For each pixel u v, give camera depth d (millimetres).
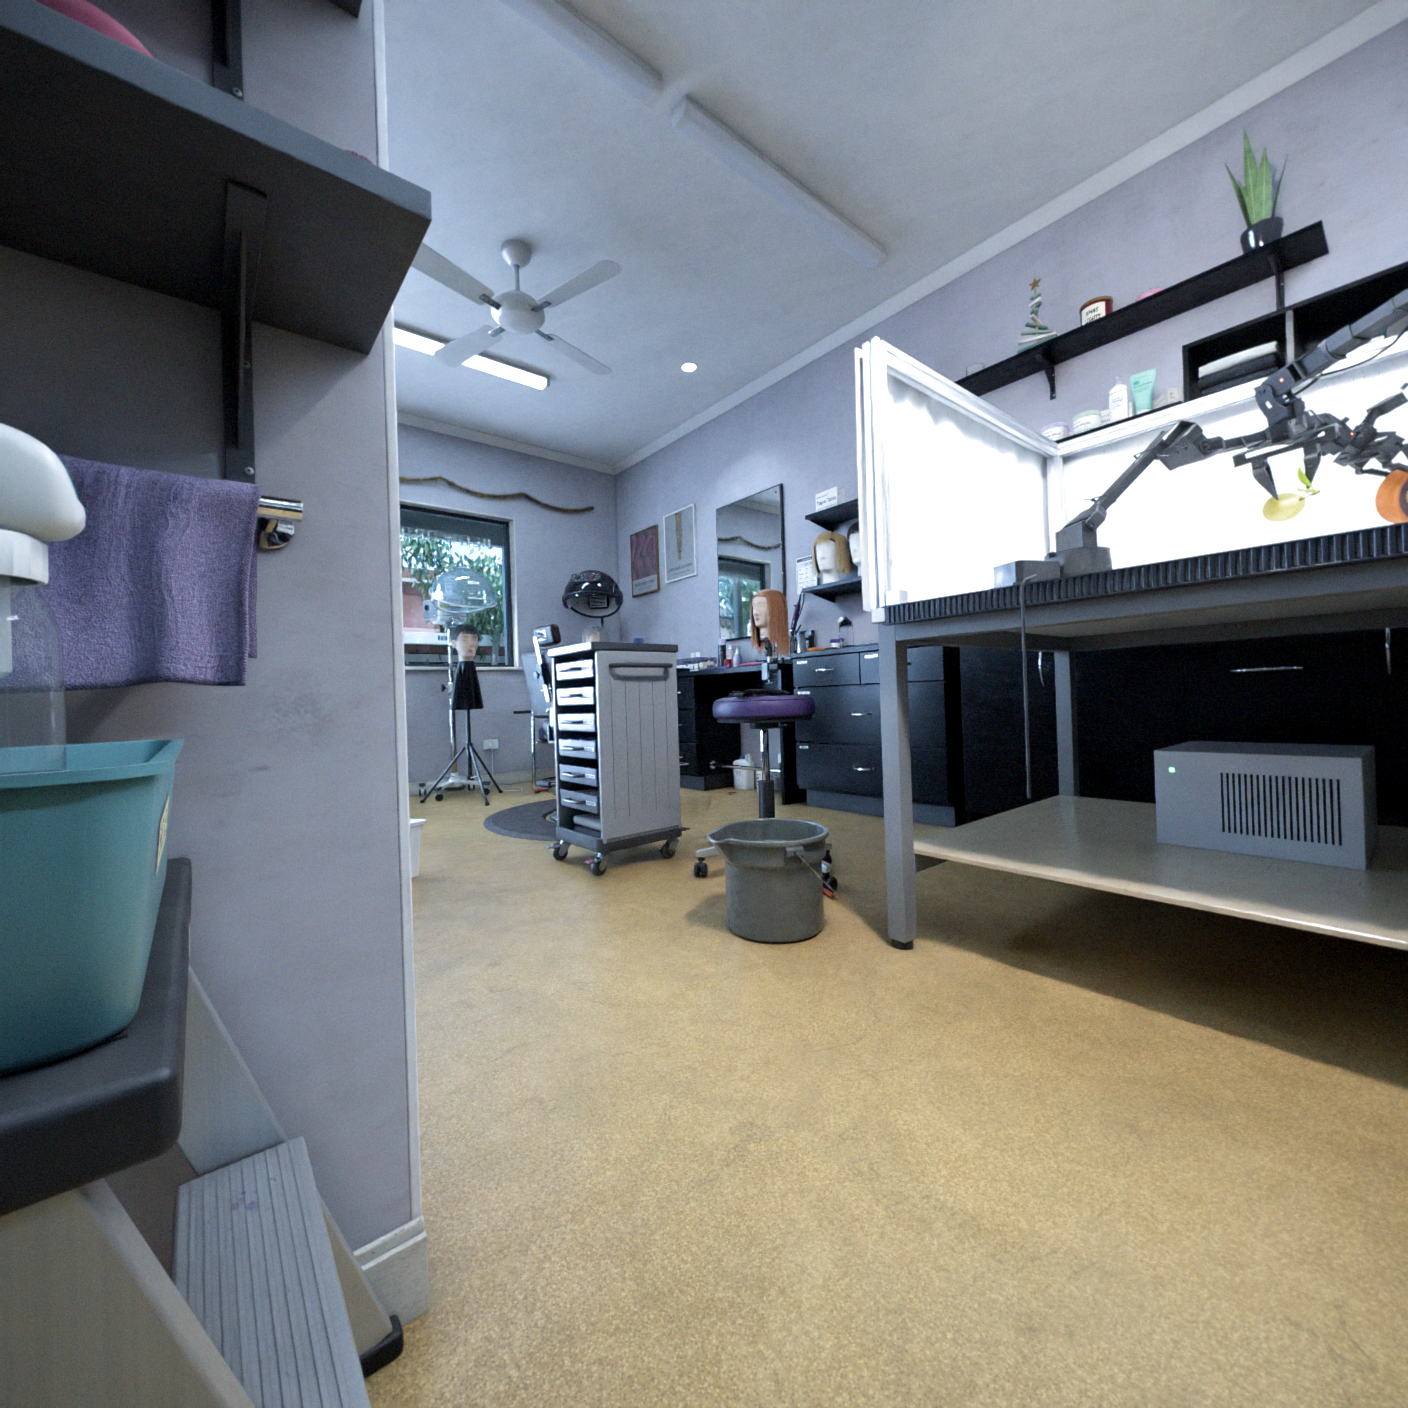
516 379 3770
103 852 209
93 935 209
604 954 1481
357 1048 598
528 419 4437
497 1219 728
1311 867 1220
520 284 3009
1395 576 833
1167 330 2347
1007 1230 690
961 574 1773
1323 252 2004
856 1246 677
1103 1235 680
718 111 2155
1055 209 2613
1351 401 1621
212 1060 497
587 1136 862
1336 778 1215
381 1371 565
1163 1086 928
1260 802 1304
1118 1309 599
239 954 541
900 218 2670
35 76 340
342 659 598
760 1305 615
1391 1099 883
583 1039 1111
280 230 454
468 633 3909
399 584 633
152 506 453
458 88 2045
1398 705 1634
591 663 2168
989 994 1225
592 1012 1206
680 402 4259
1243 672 1874
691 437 4594
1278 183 2100
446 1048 1096
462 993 1304
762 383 3976
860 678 3018
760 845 1487
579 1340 587
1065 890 1834
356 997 599
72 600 425
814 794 3343
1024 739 2377
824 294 3160
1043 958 1380
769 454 3979
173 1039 223
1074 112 2203
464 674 3931
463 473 4579
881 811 3015
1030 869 1270
